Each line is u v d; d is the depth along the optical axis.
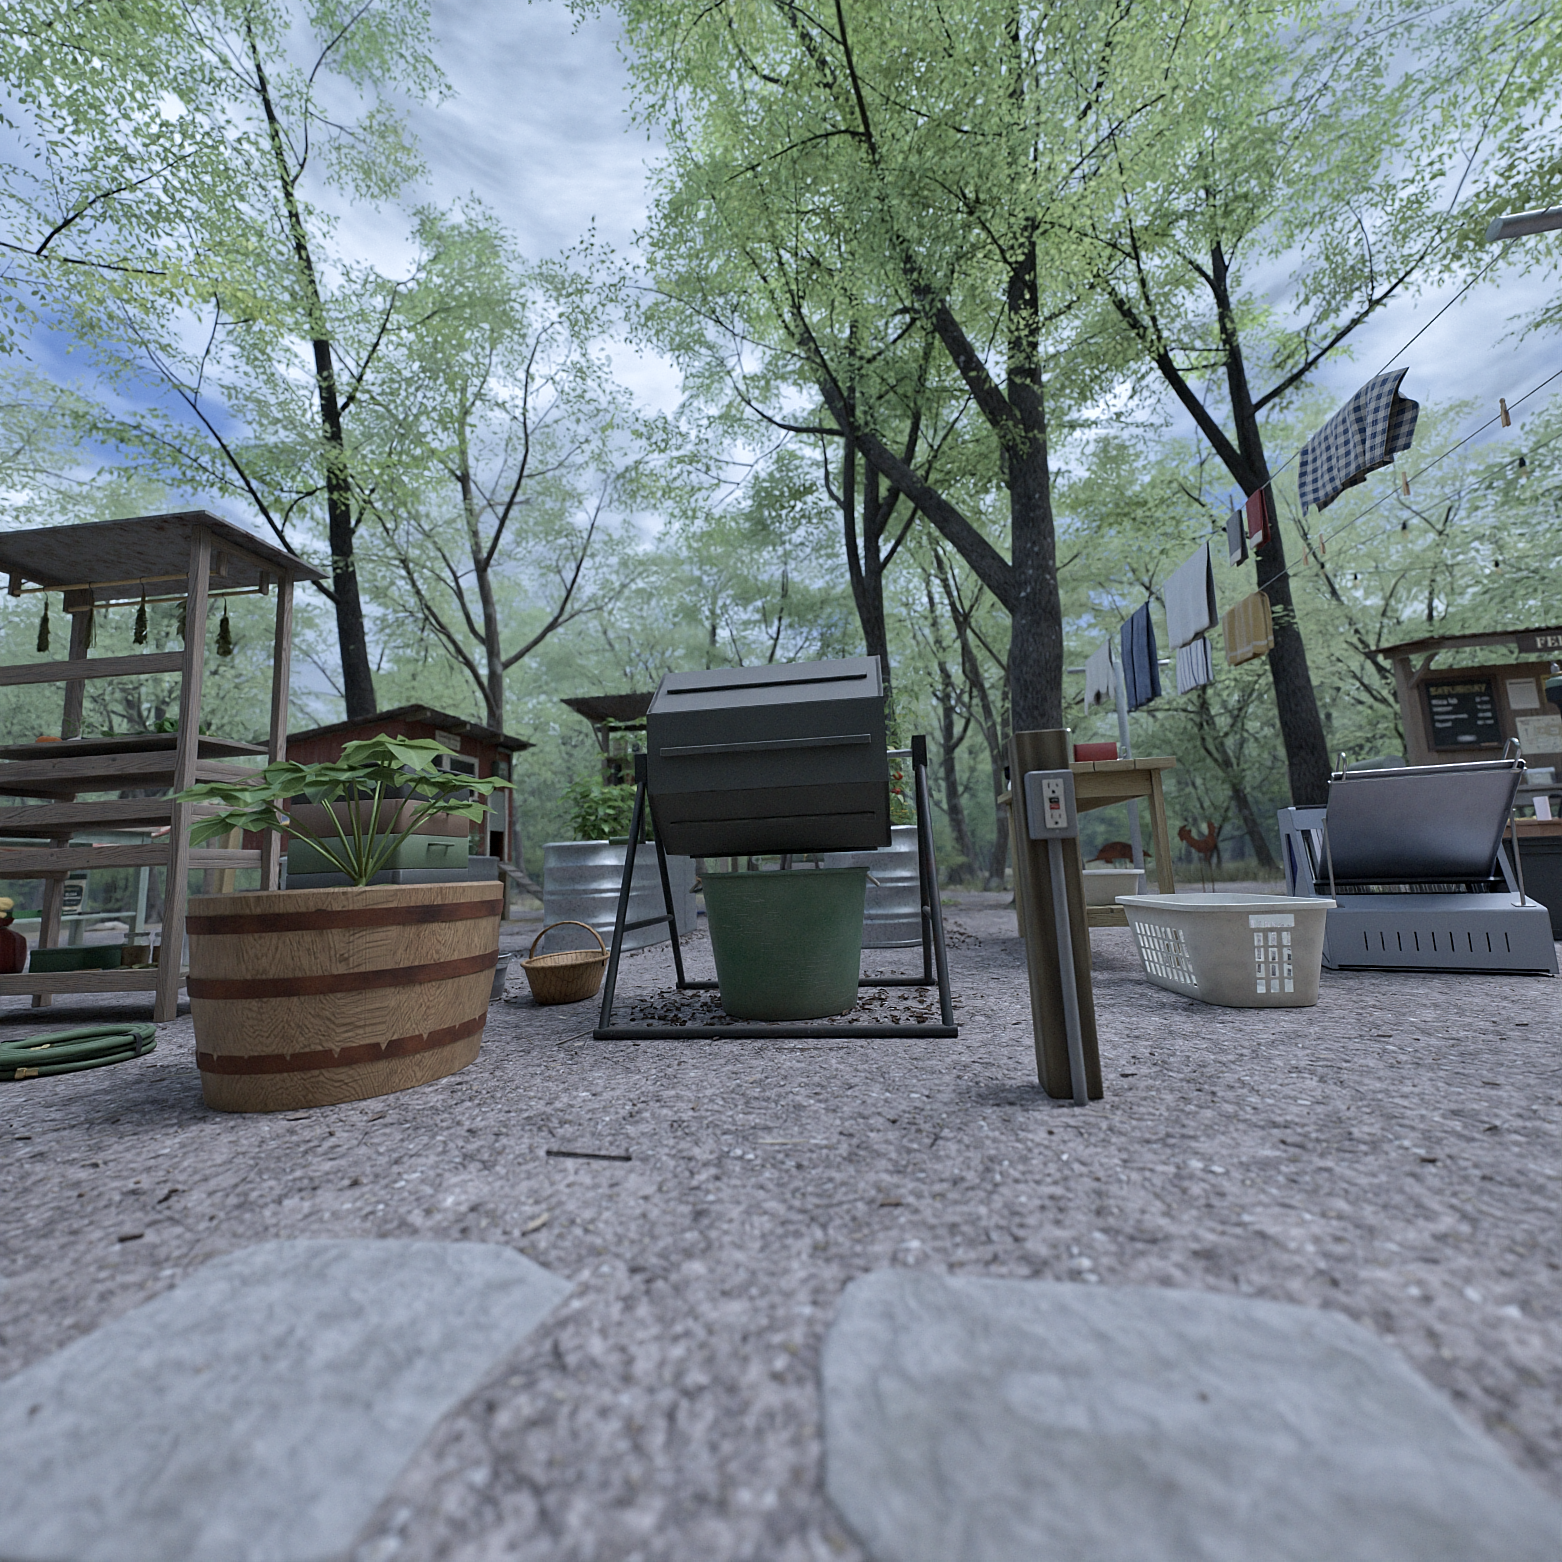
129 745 2.588
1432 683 6.692
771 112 5.444
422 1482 0.494
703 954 3.512
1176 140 6.391
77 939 4.582
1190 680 4.321
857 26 5.508
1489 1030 1.566
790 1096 1.263
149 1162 1.109
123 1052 1.823
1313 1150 0.968
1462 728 6.606
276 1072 1.316
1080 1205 0.833
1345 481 2.151
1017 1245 0.752
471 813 2.049
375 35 7.970
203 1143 1.178
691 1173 0.959
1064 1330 0.610
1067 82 5.792
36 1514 0.487
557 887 3.759
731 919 1.936
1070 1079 1.195
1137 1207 0.824
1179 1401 0.530
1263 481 7.209
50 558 2.794
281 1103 1.321
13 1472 0.524
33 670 2.590
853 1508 0.453
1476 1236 0.752
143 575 2.960
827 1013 1.909
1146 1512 0.445
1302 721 6.326
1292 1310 0.630
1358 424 2.053
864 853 3.520
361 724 6.109
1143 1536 0.430
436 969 1.450
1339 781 2.304
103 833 4.373
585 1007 2.215
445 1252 0.779
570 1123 1.175
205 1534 0.462
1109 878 2.719
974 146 6.499
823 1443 0.504
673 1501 0.468
